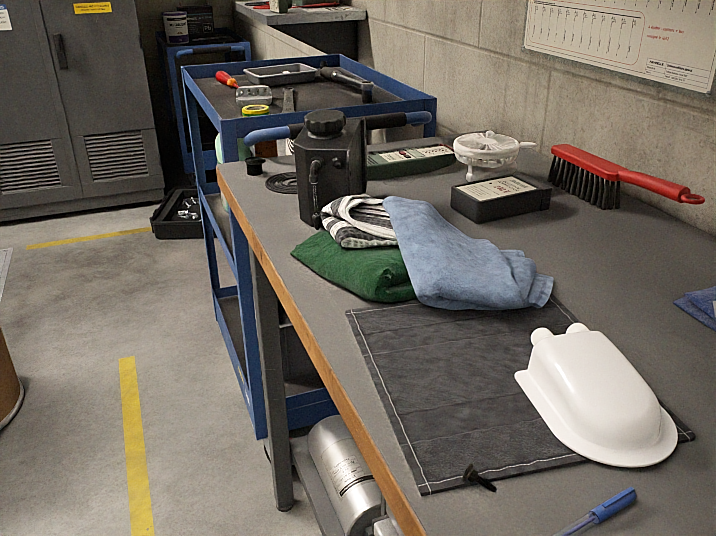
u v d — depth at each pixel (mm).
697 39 822
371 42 1856
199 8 3409
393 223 745
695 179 872
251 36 3371
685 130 873
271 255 817
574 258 797
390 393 562
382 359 608
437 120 1554
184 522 1479
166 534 1450
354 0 1922
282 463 1433
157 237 2854
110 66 2859
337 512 1202
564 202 962
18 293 2446
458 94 1436
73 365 2029
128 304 2362
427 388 567
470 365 596
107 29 2791
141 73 2917
